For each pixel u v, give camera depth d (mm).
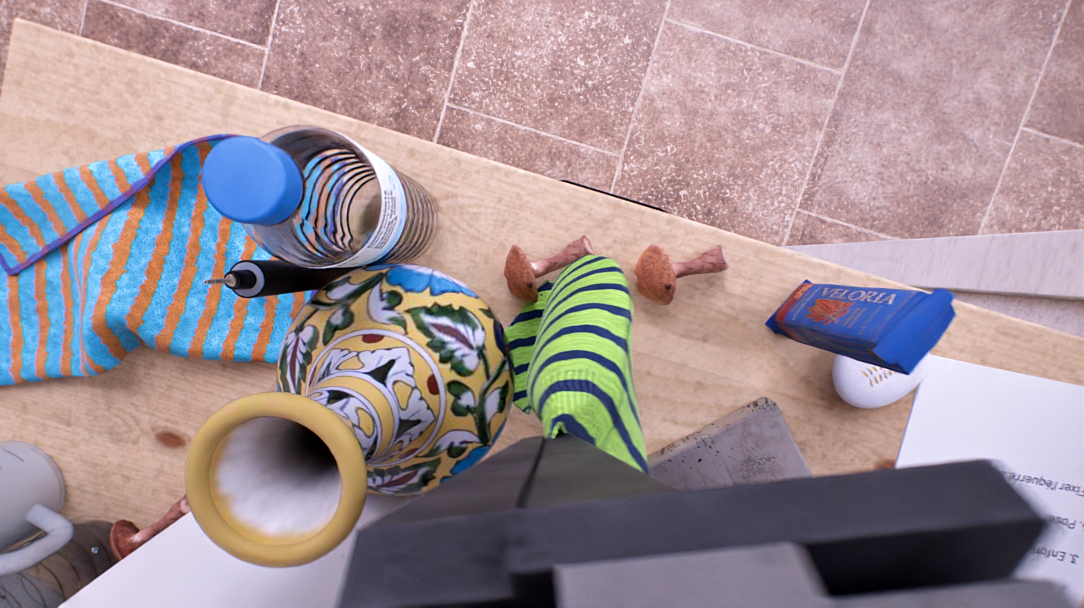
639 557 50
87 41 329
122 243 323
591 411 160
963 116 1146
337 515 150
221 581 192
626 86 1150
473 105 1160
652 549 51
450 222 338
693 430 350
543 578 51
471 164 333
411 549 59
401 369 224
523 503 72
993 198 1165
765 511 52
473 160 333
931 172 1159
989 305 584
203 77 330
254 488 164
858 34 1132
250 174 161
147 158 319
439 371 241
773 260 337
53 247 335
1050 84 1136
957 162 1156
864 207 1170
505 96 1157
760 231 1179
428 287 255
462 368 248
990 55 1131
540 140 1166
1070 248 500
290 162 169
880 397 329
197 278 339
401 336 238
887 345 228
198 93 331
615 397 177
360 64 1155
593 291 218
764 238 1181
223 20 1149
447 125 1165
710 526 52
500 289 342
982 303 593
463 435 254
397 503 299
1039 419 344
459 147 1170
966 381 342
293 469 180
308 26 1148
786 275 338
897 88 1142
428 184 335
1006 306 562
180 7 1148
